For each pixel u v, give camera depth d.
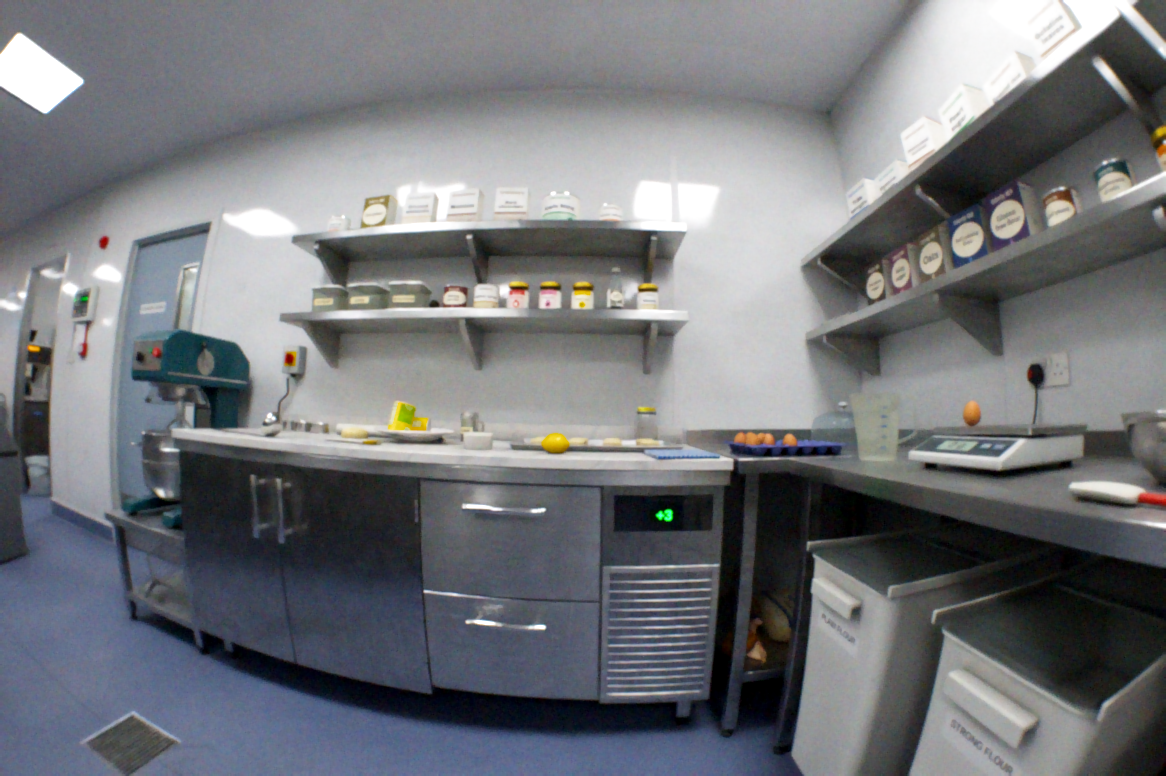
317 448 1.095
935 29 1.044
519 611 1.102
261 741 0.786
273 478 1.113
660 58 1.715
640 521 1.148
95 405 1.753
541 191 1.899
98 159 1.570
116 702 0.612
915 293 1.089
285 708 0.977
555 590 1.109
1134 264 0.536
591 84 1.918
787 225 1.911
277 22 1.205
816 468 0.943
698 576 1.143
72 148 1.330
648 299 1.670
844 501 1.811
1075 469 0.526
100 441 1.736
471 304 1.850
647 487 1.161
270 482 1.112
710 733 1.111
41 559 1.075
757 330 1.866
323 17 1.262
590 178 1.909
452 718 1.143
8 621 0.529
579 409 1.823
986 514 0.432
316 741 0.874
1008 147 0.766
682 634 1.127
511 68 1.781
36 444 2.075
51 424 1.722
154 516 1.226
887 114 1.475
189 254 1.922
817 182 1.936
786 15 1.361
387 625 1.087
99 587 1.171
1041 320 0.861
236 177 1.890
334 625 1.080
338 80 1.684
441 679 1.076
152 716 0.655
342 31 1.372
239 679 1.035
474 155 1.911
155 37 0.967
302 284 1.844
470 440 1.270
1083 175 0.641
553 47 1.653
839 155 1.931
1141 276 0.520
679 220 1.900
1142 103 0.356
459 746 1.007
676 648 1.123
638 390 1.834
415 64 1.678
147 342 1.209
